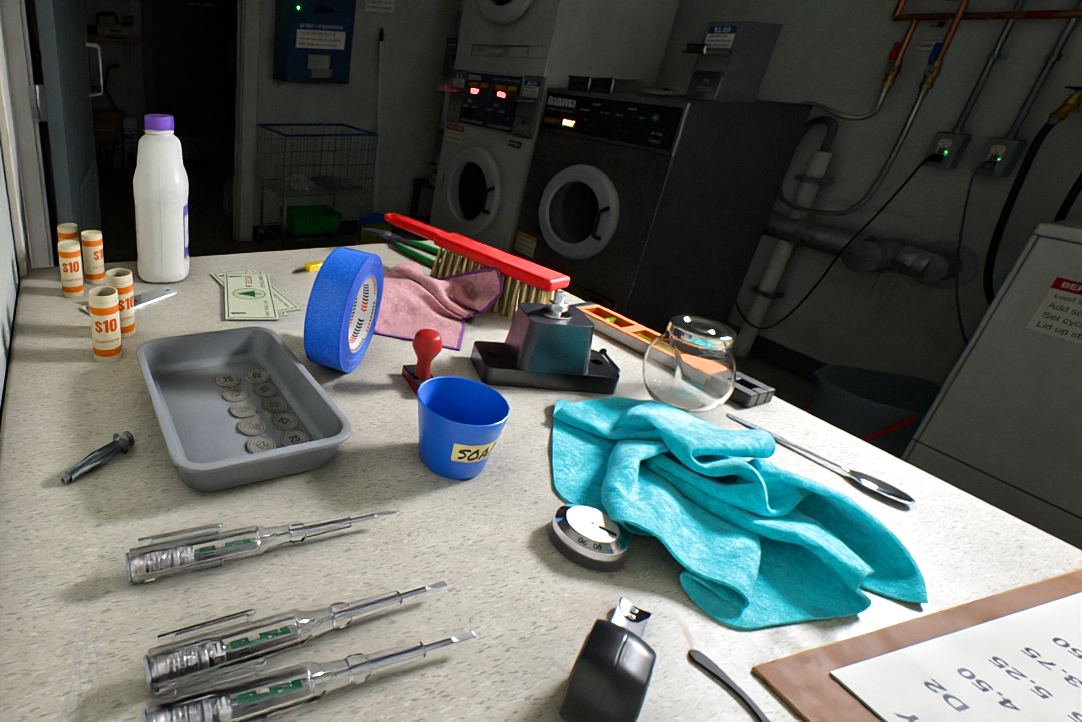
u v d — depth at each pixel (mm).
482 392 488
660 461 463
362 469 473
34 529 401
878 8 2162
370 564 386
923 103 2071
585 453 500
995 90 1909
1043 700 316
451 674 320
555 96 2607
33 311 716
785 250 2453
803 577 388
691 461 444
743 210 2376
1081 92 1710
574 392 597
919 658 336
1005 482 1434
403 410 553
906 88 2109
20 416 519
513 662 328
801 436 542
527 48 2713
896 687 319
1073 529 1340
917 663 333
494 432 442
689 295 2477
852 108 2259
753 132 2218
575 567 391
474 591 370
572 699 275
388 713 300
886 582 385
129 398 552
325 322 553
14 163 776
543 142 2697
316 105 3699
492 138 2986
